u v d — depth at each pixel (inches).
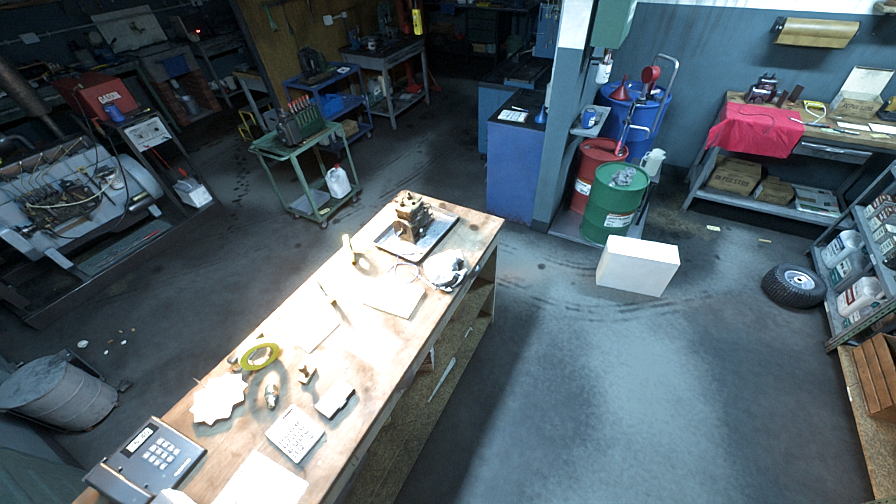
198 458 39.36
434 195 137.43
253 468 38.99
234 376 45.77
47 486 57.13
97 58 162.81
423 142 168.22
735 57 108.55
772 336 89.41
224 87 203.15
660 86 118.47
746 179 114.40
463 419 77.61
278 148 106.26
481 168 150.15
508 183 114.56
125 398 83.60
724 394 79.55
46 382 68.76
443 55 262.93
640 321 93.85
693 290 100.53
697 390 80.39
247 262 114.65
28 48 146.85
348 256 58.03
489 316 90.99
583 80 90.31
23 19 143.44
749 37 104.17
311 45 148.23
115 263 109.65
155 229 120.89
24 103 98.55
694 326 92.22
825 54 99.26
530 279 105.48
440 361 68.12
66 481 62.90
